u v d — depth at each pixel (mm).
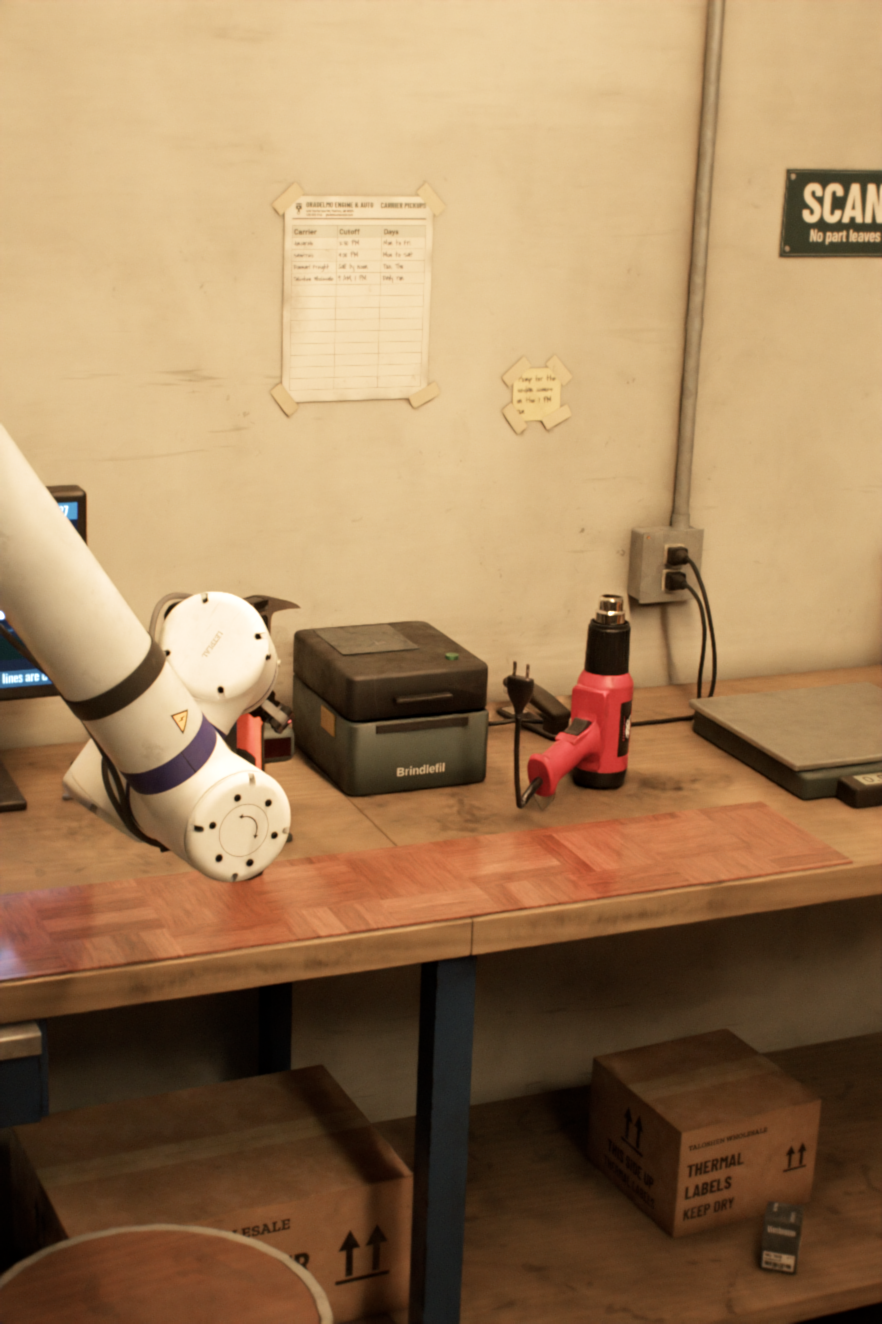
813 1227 2917
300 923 2279
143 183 2663
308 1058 3142
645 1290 2754
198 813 1705
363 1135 2728
